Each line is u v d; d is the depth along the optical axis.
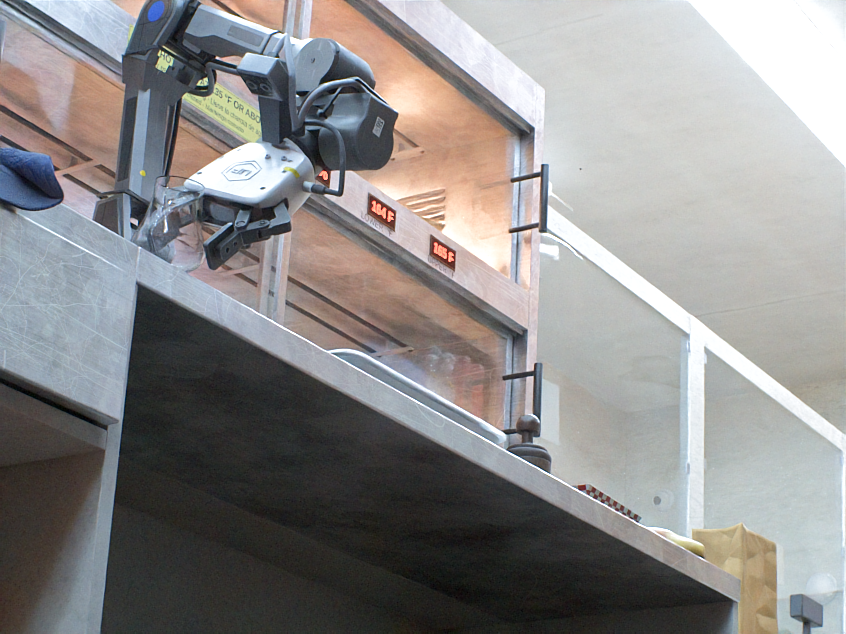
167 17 2.183
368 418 2.072
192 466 2.268
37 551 1.690
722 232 7.711
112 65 2.335
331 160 1.982
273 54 1.948
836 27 6.196
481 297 2.971
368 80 2.042
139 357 1.936
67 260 1.657
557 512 2.364
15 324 1.591
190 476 2.306
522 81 3.200
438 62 3.024
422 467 2.223
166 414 2.096
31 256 1.620
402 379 2.116
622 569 2.602
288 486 2.321
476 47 3.087
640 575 2.627
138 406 2.077
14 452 1.708
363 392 2.030
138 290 1.772
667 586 2.677
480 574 2.663
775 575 3.922
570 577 2.655
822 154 7.033
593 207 7.563
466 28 3.070
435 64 3.015
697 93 6.665
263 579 2.650
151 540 2.468
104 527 1.668
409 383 2.127
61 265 1.650
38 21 2.234
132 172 2.158
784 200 7.408
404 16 2.915
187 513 2.457
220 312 1.849
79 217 1.700
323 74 2.001
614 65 6.519
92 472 1.685
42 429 1.641
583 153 7.138
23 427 1.639
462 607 2.849
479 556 2.574
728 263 7.989
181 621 2.490
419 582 2.722
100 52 2.314
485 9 6.227
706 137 6.965
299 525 2.479
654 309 5.339
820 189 7.301
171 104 2.230
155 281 1.775
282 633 2.665
